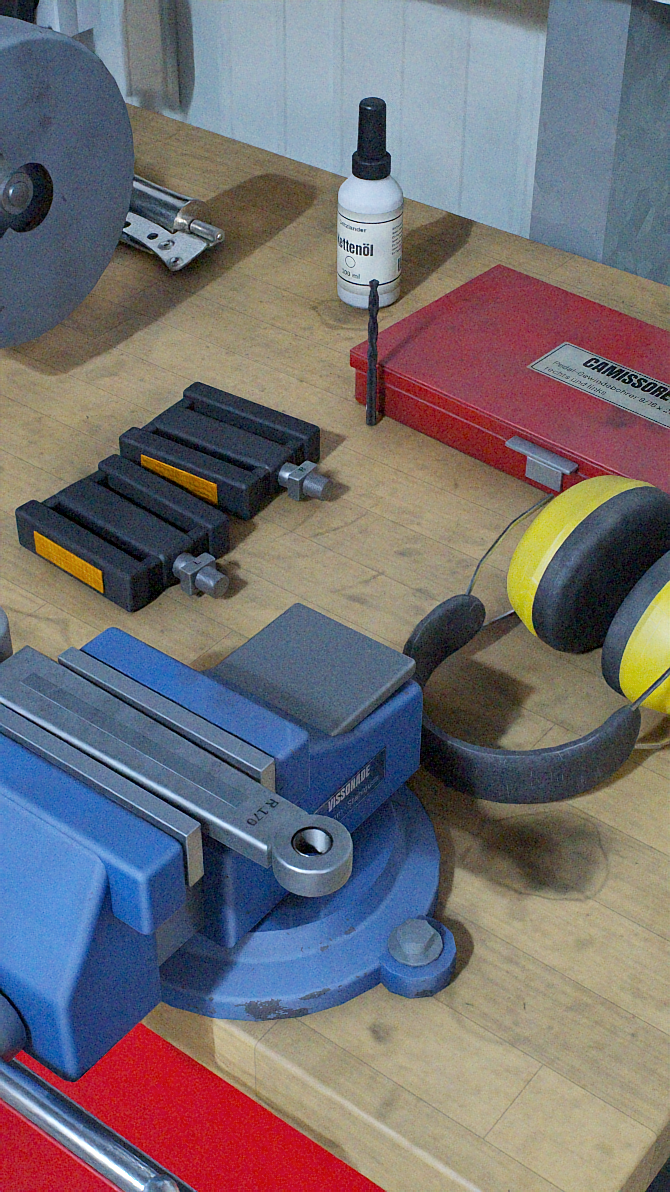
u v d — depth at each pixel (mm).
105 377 1048
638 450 923
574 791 754
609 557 804
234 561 903
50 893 575
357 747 676
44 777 588
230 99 1520
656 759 788
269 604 875
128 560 862
